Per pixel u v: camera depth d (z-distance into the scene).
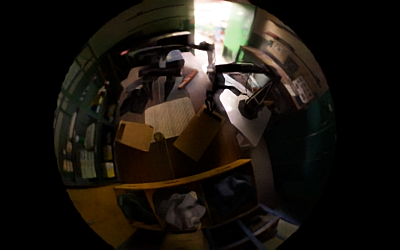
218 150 0.388
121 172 0.344
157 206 0.223
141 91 0.468
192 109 0.443
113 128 1.103
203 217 0.273
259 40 0.633
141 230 0.676
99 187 0.462
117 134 0.360
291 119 0.593
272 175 1.026
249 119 0.632
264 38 0.500
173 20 0.639
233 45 1.200
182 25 0.826
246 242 0.244
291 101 0.454
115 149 1.148
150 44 0.809
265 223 0.443
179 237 0.610
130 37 0.656
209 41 2.449
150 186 0.270
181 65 0.559
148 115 0.434
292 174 0.569
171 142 0.398
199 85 0.496
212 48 0.323
